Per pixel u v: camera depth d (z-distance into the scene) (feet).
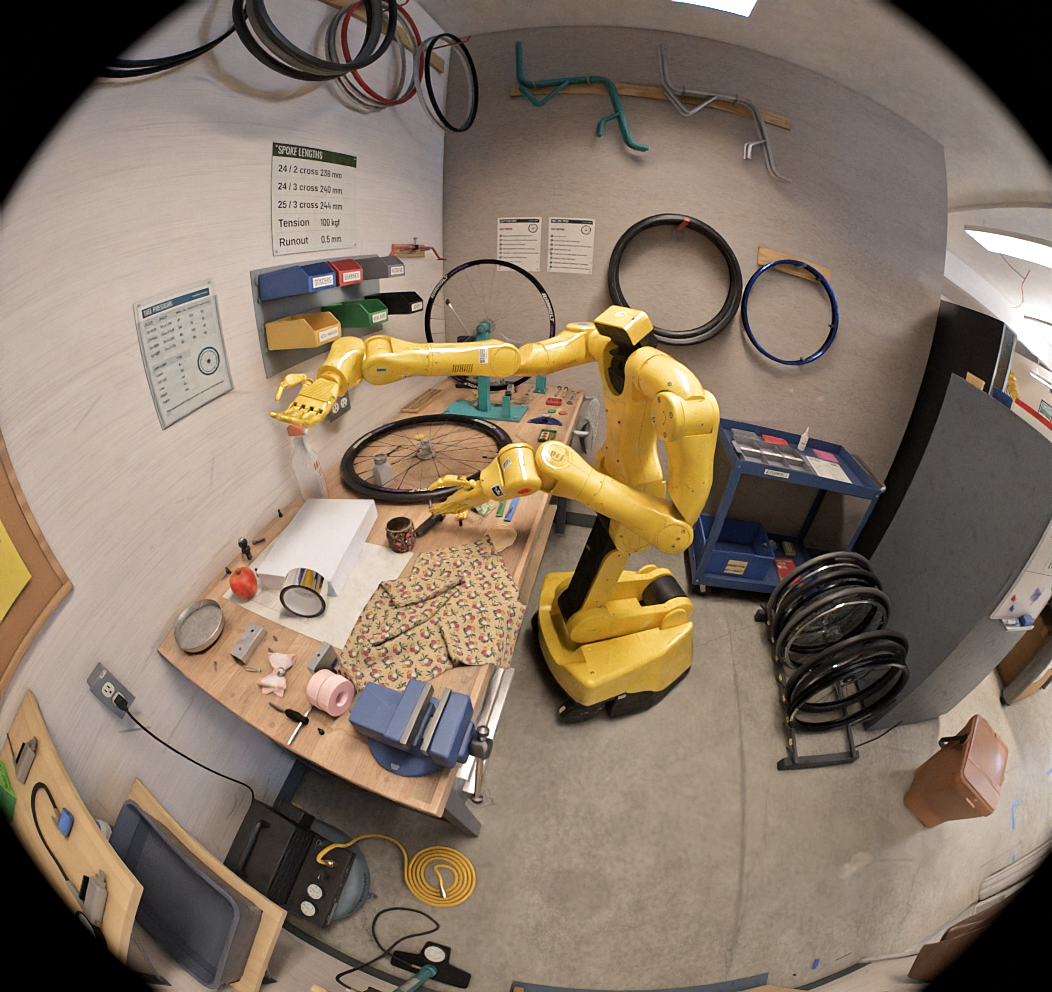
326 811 3.172
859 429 5.320
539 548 6.256
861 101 1.787
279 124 1.578
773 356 4.942
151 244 1.157
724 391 5.725
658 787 3.742
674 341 5.040
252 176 1.689
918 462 4.711
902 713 3.379
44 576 0.810
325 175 2.444
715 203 4.034
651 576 4.754
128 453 1.519
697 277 4.800
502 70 3.176
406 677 1.991
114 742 1.131
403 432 4.644
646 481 3.046
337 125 2.192
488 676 2.143
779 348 5.053
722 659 5.292
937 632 2.905
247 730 2.696
